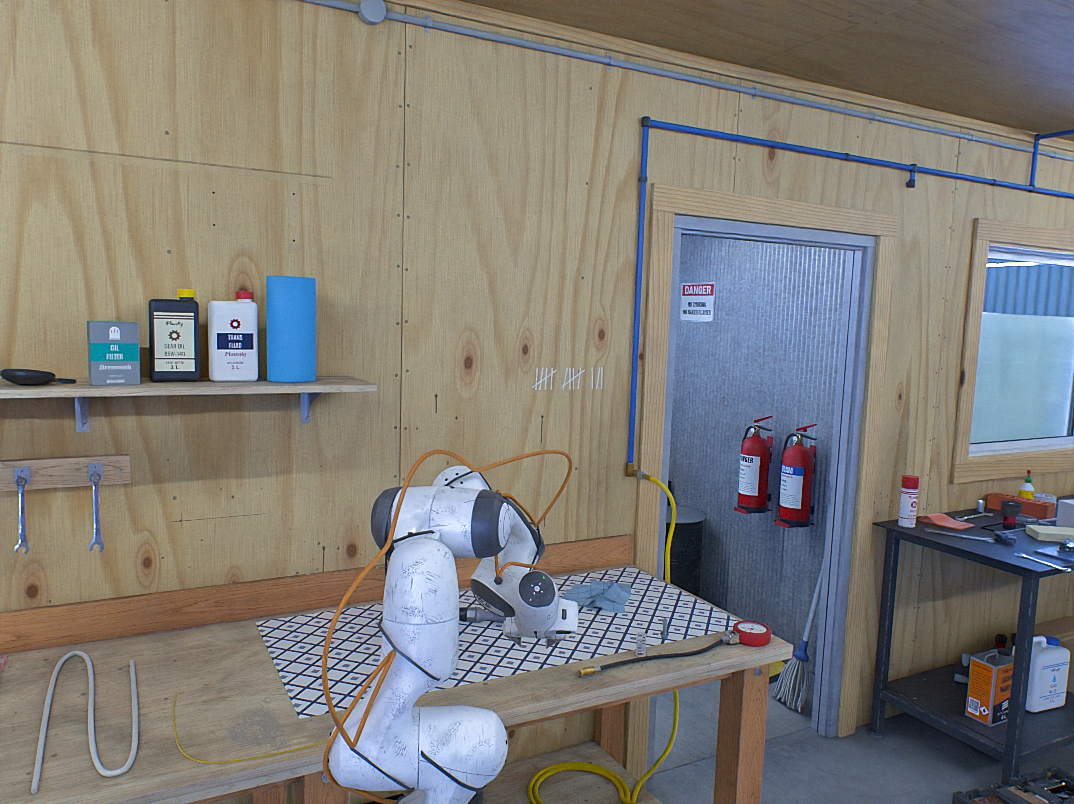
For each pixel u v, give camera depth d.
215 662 1.871
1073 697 3.316
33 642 1.902
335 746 1.107
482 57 2.289
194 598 2.063
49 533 1.916
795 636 4.040
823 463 3.855
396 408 2.290
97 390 1.700
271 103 2.038
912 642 3.545
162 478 2.020
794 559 4.041
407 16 2.156
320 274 2.146
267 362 1.989
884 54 2.553
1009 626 3.892
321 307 2.157
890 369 3.267
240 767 1.451
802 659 3.595
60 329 1.878
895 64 2.648
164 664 1.852
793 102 2.840
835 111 2.941
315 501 2.211
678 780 3.011
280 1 2.020
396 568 1.118
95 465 1.926
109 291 1.916
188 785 1.396
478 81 2.292
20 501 1.831
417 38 2.195
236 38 1.983
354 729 1.109
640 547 2.741
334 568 2.258
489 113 2.319
